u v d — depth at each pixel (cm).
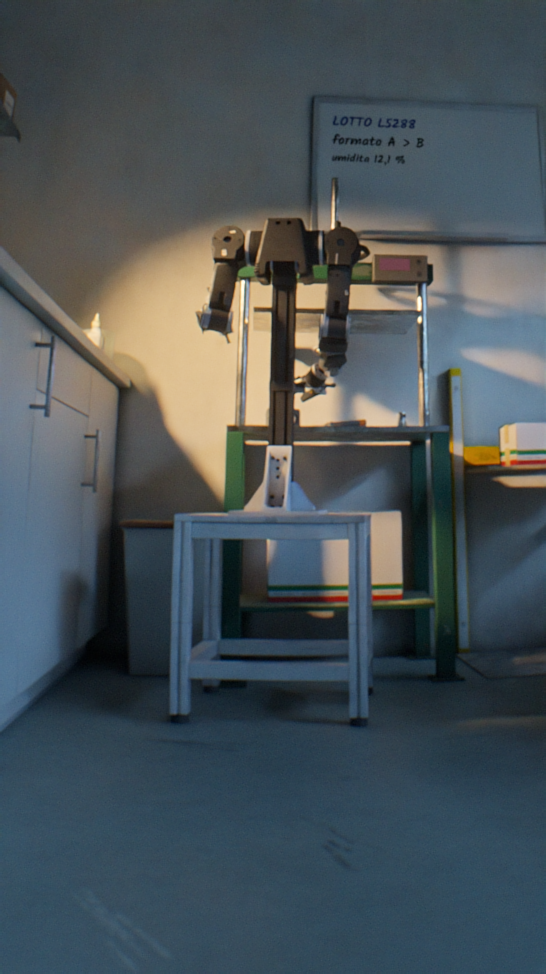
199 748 166.2
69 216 319.8
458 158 352.1
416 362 320.1
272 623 278.2
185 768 151.9
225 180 334.8
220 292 240.7
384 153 347.9
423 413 287.6
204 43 355.1
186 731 179.4
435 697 216.6
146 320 310.2
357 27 368.8
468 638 281.9
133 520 260.1
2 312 159.9
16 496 168.0
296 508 221.3
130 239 320.4
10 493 163.7
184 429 298.1
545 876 102.4
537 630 289.9
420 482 296.8
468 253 339.1
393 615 285.1
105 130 334.6
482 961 80.1
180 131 339.3
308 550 258.1
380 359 318.4
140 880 99.8
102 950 79.8
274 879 102.6
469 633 286.3
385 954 82.2
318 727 186.3
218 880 101.5
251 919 90.3
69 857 105.3
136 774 146.3
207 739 173.5
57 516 203.6
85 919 86.9
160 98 343.1
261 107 348.5
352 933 87.3
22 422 173.7
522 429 285.9
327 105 351.8
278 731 182.2
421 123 355.3
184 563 199.9
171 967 77.4
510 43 377.5
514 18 382.6
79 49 345.4
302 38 362.8
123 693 214.4
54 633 196.0
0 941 78.9
